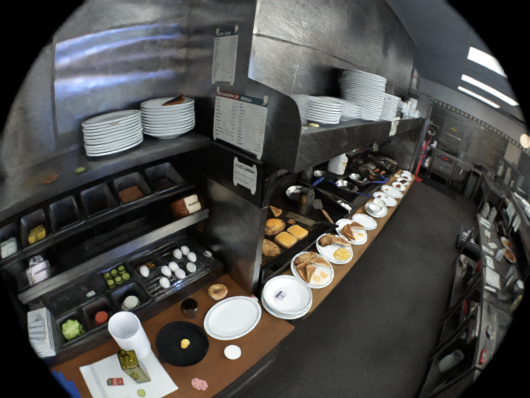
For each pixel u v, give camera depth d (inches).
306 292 46.09
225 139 37.51
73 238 29.25
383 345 69.46
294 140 29.04
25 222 24.11
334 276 52.64
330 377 59.93
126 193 37.82
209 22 31.00
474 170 181.15
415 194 181.90
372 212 76.94
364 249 61.67
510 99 80.21
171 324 36.60
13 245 20.41
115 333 29.49
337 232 64.34
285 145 30.22
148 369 29.08
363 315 81.61
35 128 22.52
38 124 22.72
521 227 67.71
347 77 43.63
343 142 38.64
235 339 37.41
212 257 49.40
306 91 41.40
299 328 76.23
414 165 124.72
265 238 59.39
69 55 21.61
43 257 25.48
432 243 124.35
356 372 60.98
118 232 43.44
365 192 84.88
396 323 77.59
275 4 26.39
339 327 77.00
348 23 40.65
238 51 29.65
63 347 23.86
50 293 31.26
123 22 25.37
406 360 62.68
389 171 109.09
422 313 80.82
